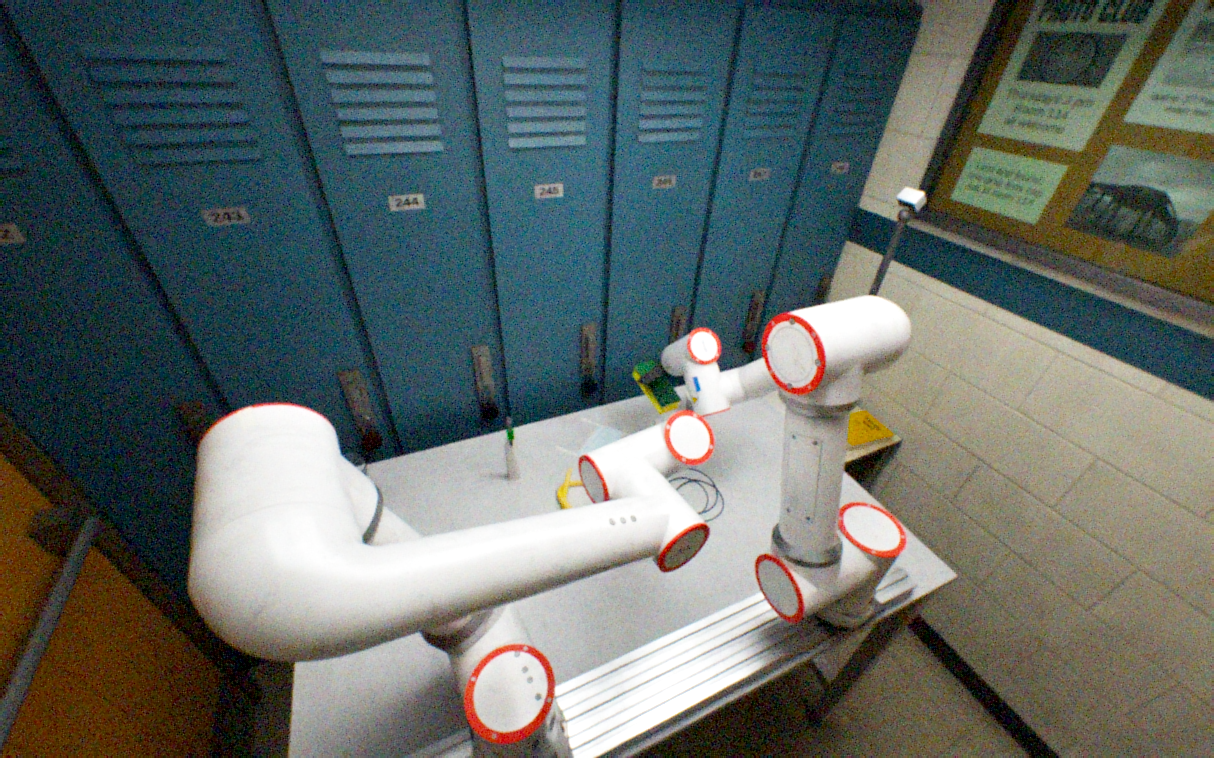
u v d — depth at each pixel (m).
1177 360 1.057
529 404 1.500
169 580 1.291
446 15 0.884
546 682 0.634
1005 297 1.328
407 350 1.220
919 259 1.519
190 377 1.036
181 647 1.245
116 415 1.015
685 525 0.557
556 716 0.676
